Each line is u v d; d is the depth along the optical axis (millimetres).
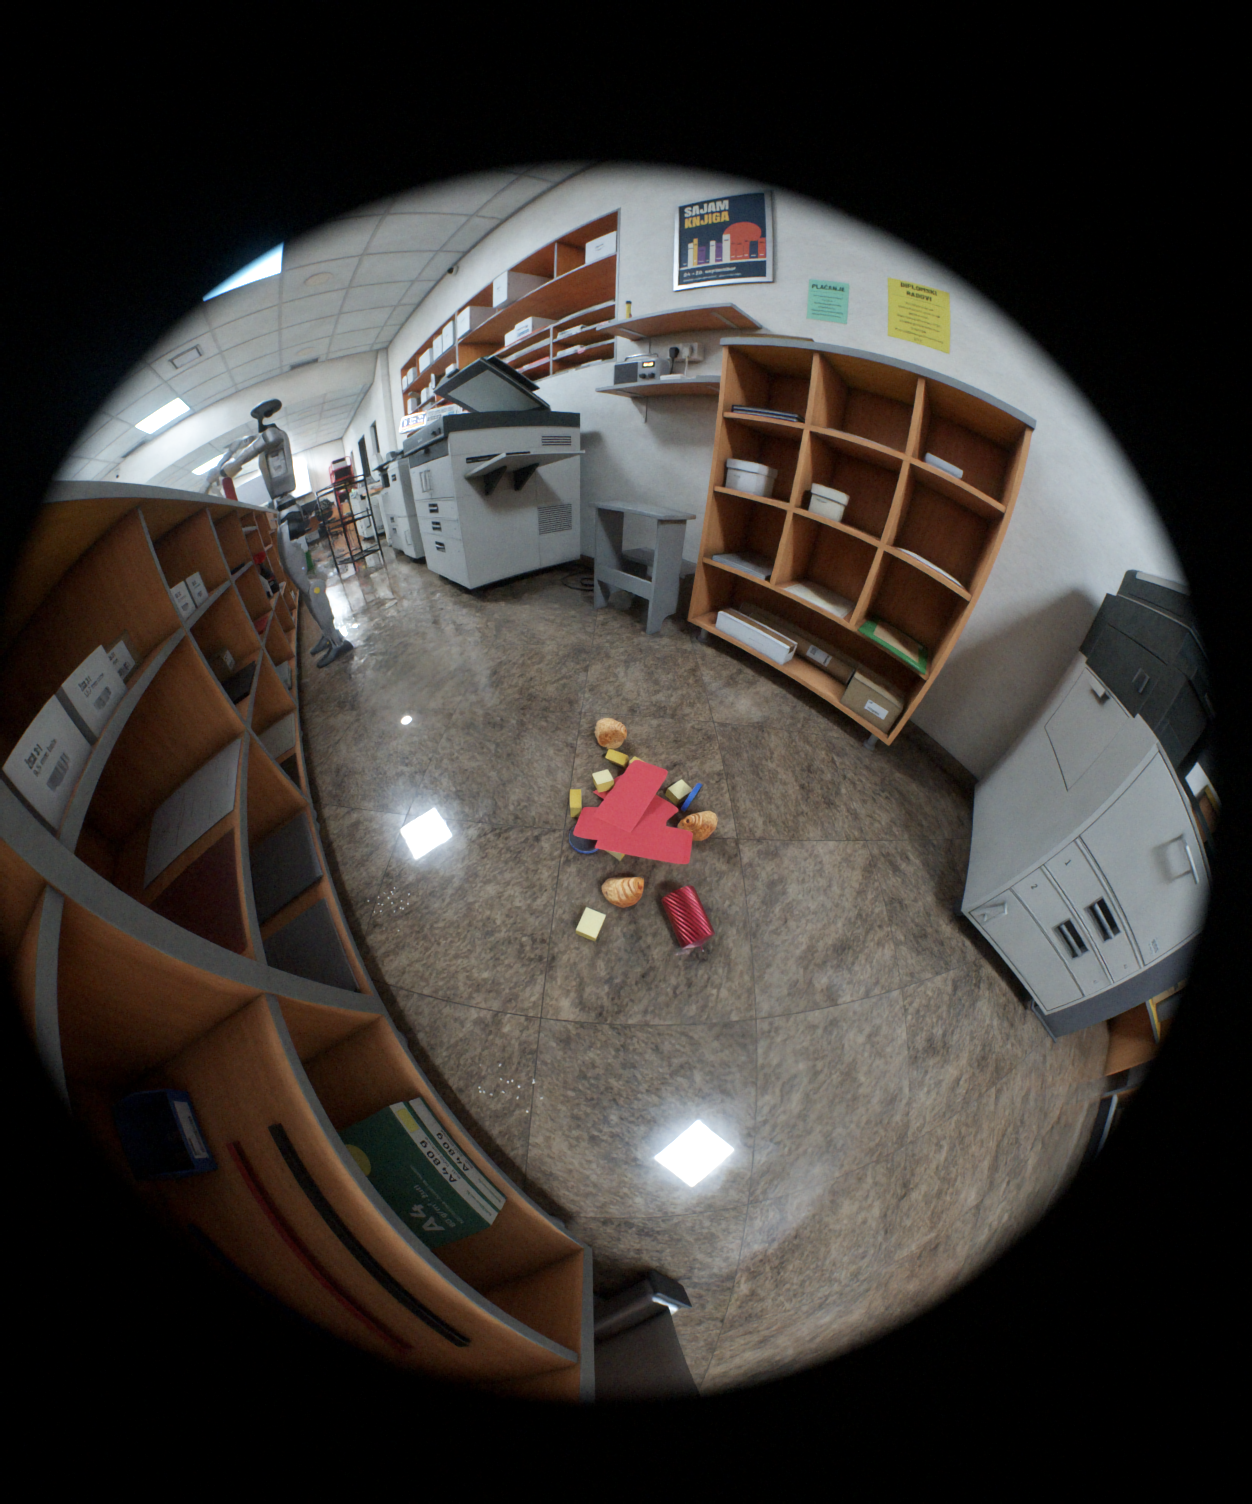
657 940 617
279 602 1263
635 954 601
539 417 1034
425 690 1093
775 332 381
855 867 699
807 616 1114
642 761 825
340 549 3567
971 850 617
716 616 1265
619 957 597
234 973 181
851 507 721
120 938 67
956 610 588
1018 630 466
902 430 394
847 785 861
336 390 1702
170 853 281
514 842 745
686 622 1426
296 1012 265
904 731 1015
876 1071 395
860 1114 342
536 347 936
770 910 647
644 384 737
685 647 1278
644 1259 200
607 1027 515
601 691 1080
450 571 1592
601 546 1253
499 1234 201
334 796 807
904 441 417
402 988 531
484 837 751
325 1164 116
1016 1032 304
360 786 831
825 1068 426
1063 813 271
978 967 473
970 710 745
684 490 1168
